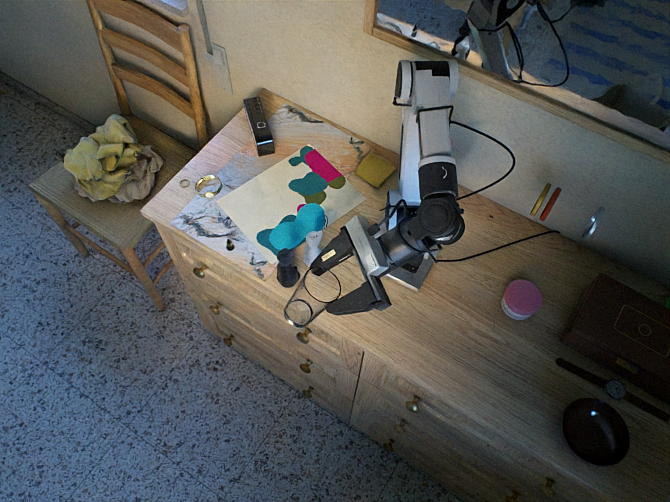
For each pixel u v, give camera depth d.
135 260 1.662
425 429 1.325
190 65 1.463
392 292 1.150
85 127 2.407
